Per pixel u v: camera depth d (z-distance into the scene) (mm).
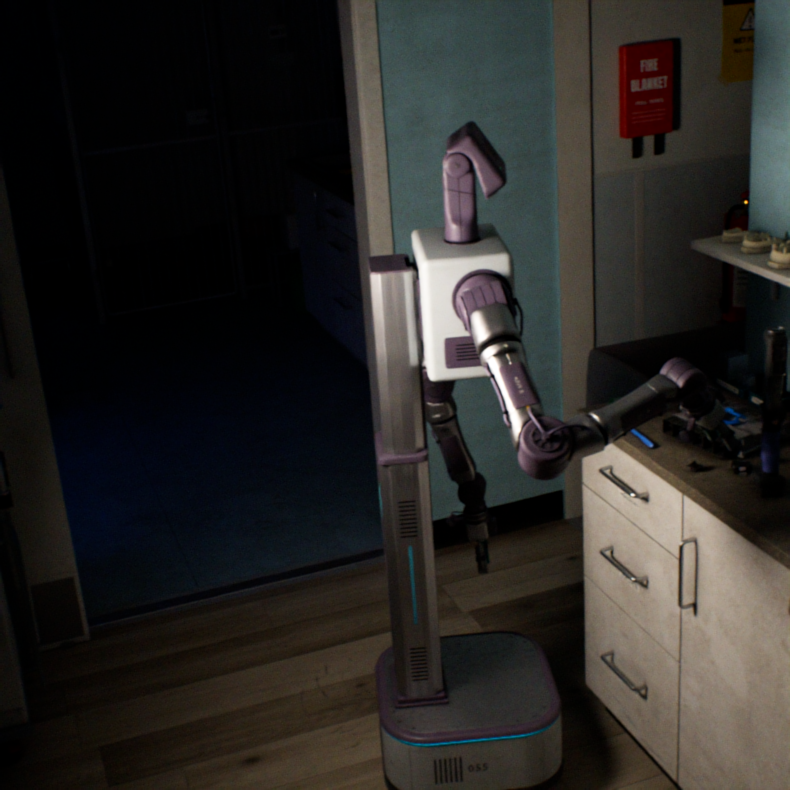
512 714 2921
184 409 5643
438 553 4213
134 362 6308
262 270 7771
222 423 5451
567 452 2269
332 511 4569
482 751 2882
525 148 3875
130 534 4517
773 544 2307
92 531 4562
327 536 4389
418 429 2752
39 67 7601
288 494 4732
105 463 5137
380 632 3779
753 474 2549
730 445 2495
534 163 3902
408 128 3722
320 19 7302
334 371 5962
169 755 3292
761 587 2387
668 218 4135
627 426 2333
